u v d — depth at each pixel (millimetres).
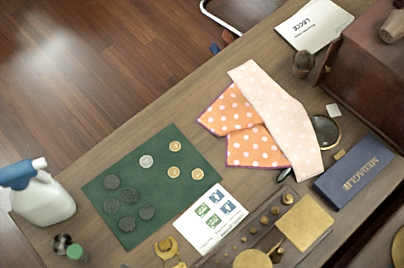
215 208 856
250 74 988
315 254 817
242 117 933
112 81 1860
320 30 1037
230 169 893
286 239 814
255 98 961
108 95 1829
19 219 846
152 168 890
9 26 1996
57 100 1820
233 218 847
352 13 1073
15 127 1765
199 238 830
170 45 1942
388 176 884
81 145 1729
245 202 862
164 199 861
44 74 1877
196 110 953
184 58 1911
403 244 789
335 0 1092
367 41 795
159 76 1870
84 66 1894
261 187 875
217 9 2033
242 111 940
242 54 1018
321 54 1018
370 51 785
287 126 928
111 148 913
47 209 764
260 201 863
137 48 1935
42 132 1754
